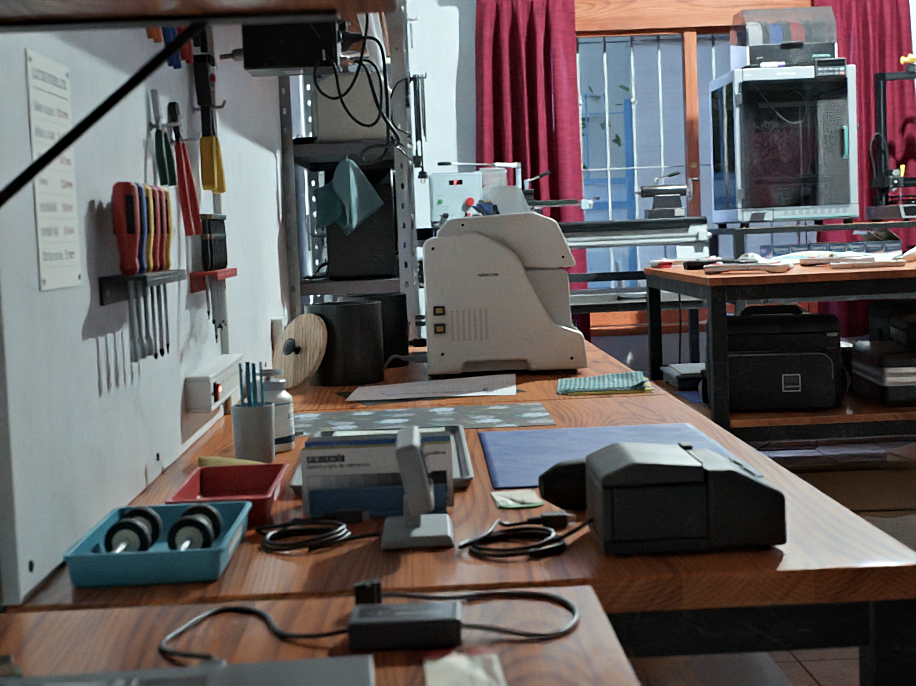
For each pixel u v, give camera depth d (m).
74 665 0.897
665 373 4.548
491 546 1.297
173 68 1.899
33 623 1.001
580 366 2.766
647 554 1.240
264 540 1.336
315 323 2.706
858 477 3.800
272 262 3.228
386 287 3.648
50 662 0.905
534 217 2.774
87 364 1.412
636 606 1.165
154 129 1.832
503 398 2.425
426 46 6.452
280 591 1.164
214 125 2.180
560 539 1.278
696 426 2.000
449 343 2.760
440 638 0.898
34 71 1.255
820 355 3.727
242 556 1.298
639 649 1.173
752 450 1.773
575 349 2.763
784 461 6.223
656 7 6.456
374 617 0.907
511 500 1.500
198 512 1.322
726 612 1.173
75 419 1.354
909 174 6.445
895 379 3.755
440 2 6.440
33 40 1.262
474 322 2.757
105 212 1.523
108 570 1.197
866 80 6.431
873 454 6.309
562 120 6.372
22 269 1.196
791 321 3.780
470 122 6.482
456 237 2.745
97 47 1.519
